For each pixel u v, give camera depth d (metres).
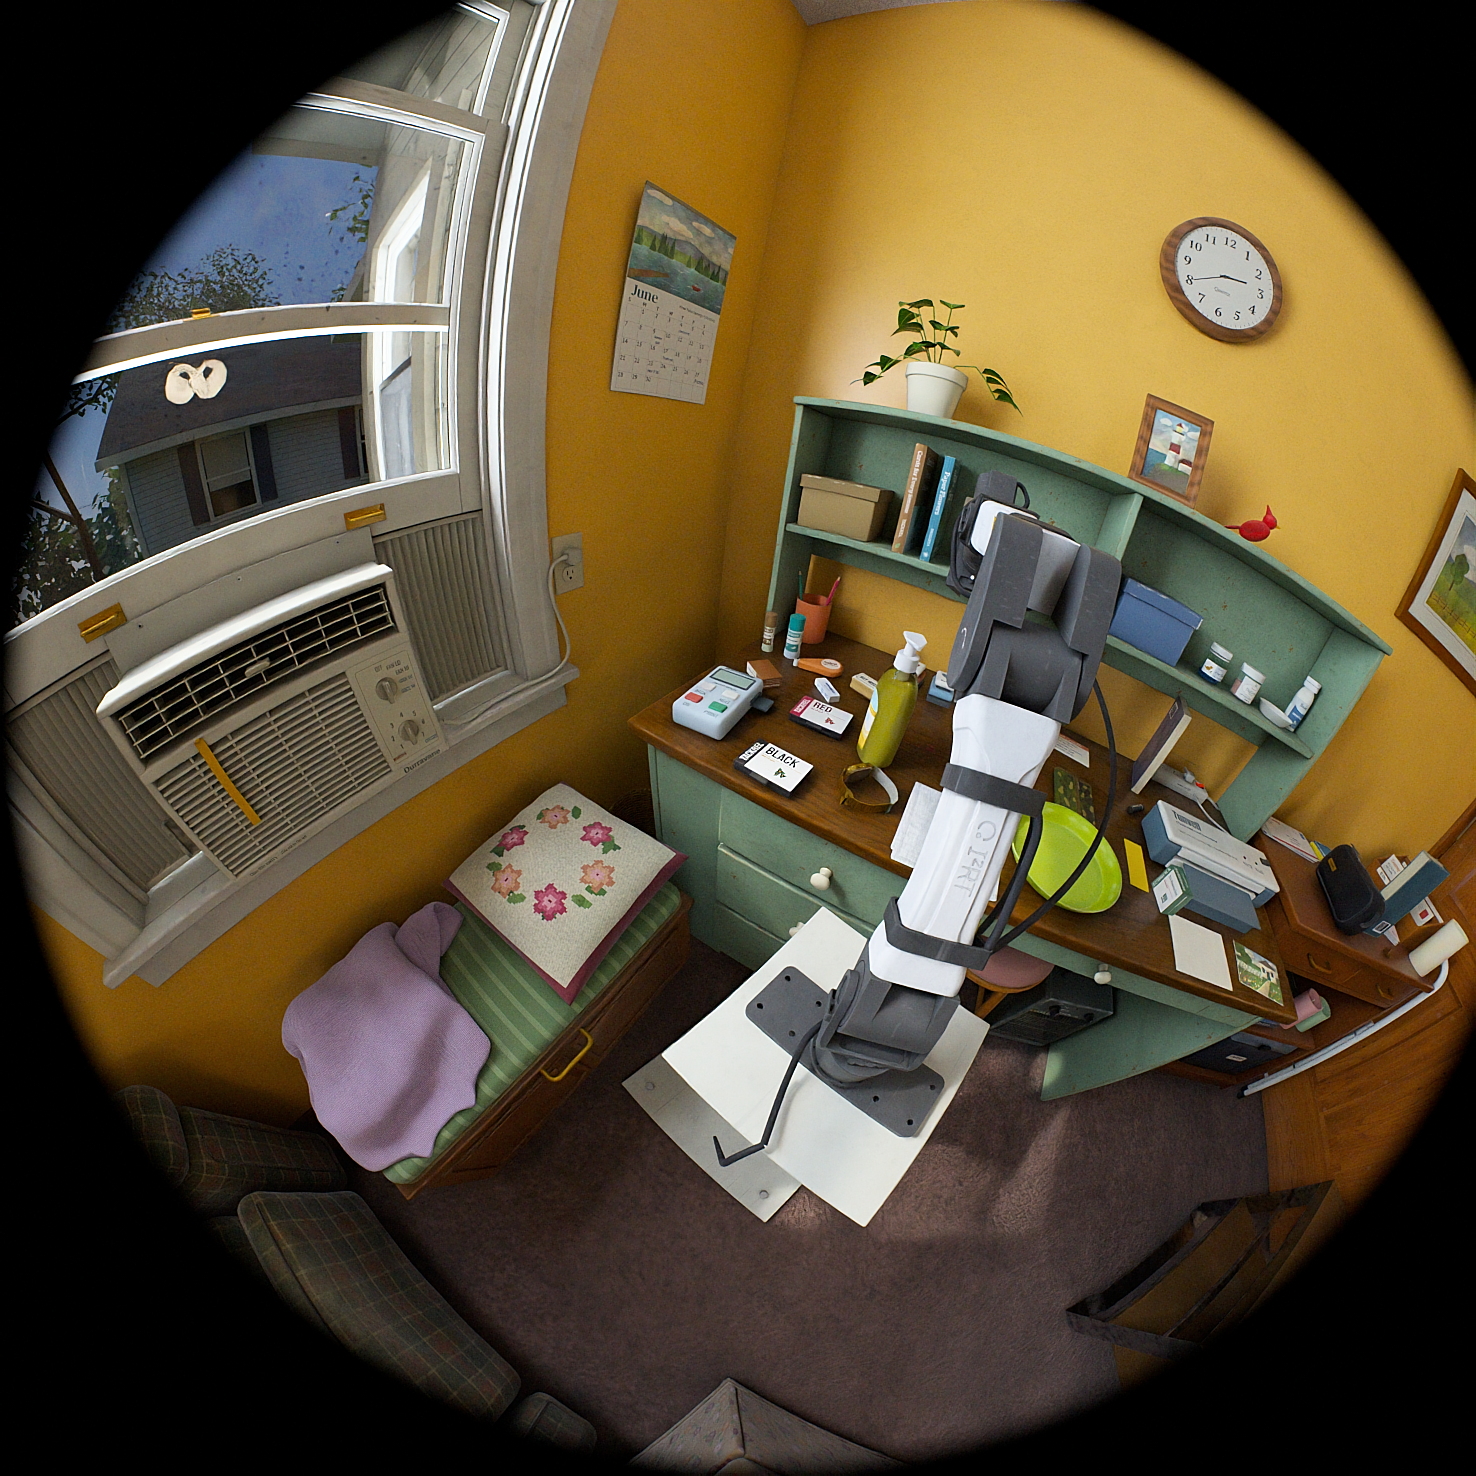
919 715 0.771
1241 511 0.432
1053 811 0.557
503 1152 0.388
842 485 0.707
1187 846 0.447
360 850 0.459
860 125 0.337
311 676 0.297
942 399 0.566
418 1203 0.279
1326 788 0.454
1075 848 0.511
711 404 0.803
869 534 0.740
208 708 0.196
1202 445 0.362
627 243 0.404
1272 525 0.340
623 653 0.938
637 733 0.638
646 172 0.318
